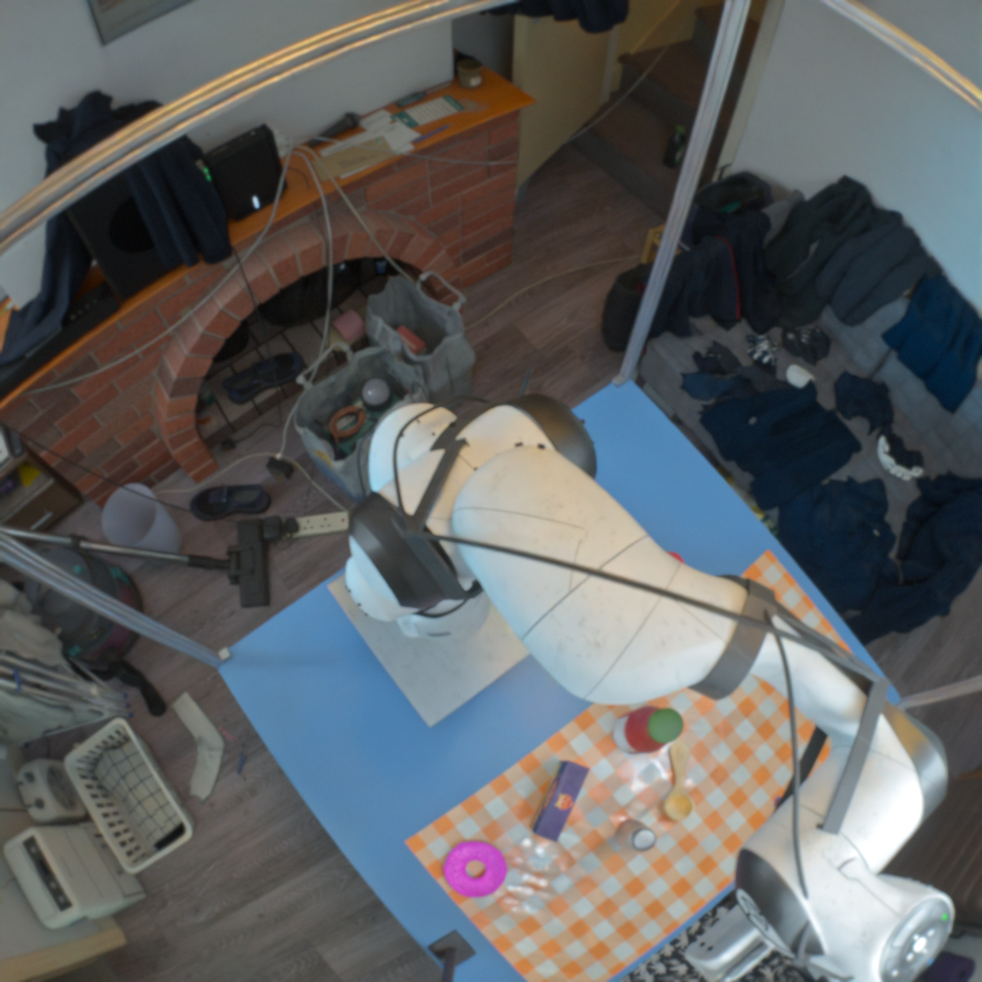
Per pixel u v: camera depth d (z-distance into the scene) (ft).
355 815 3.453
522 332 8.210
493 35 7.178
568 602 1.322
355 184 5.839
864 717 1.239
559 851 3.378
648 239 7.619
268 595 6.838
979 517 4.945
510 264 8.644
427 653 3.795
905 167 5.393
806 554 6.197
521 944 3.149
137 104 4.084
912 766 1.165
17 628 4.749
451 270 7.396
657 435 4.384
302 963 5.362
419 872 3.328
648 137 8.835
